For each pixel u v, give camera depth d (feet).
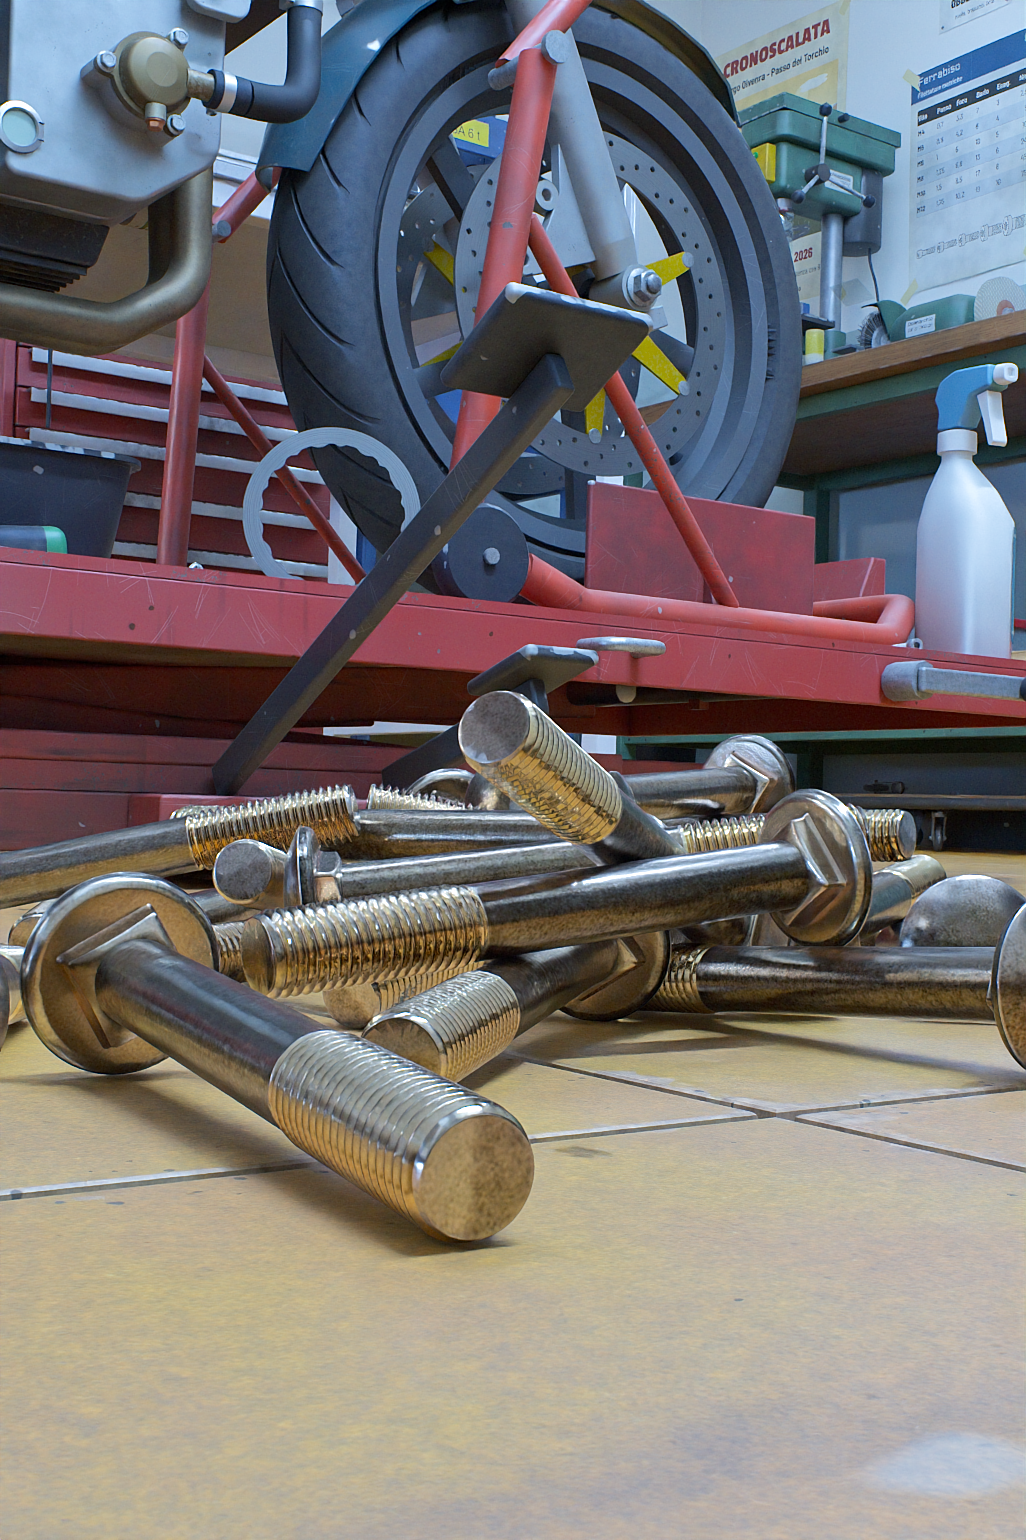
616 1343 0.628
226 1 4.307
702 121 5.704
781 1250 0.769
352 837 1.823
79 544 4.052
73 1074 1.200
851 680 4.735
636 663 4.302
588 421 5.401
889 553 13.366
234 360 10.200
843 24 13.934
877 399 10.669
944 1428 0.549
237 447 11.028
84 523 4.051
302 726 5.716
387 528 5.164
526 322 2.837
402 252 5.507
